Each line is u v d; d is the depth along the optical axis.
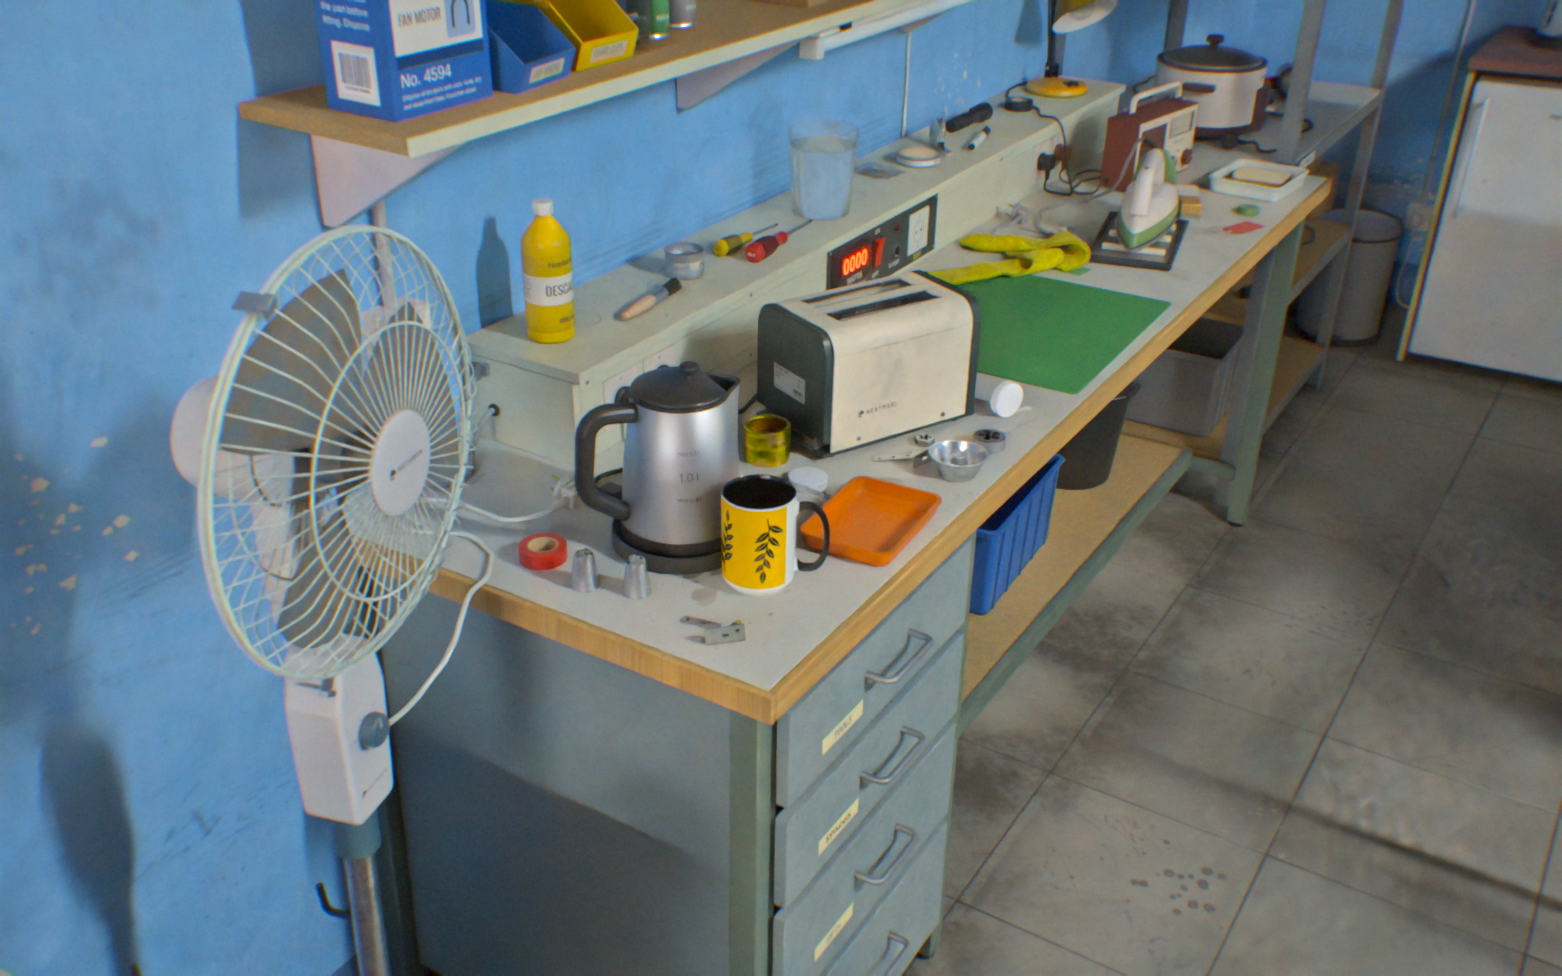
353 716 1.460
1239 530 3.653
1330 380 4.474
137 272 1.584
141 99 1.538
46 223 1.486
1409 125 4.826
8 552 1.546
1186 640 3.219
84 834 1.725
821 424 1.999
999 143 2.974
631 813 1.832
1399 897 2.548
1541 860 2.641
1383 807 2.750
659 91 2.273
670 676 1.617
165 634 1.742
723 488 1.701
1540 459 4.027
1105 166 3.173
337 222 1.761
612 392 2.022
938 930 2.380
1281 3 4.882
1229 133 3.470
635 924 1.917
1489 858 2.641
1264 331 3.431
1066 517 3.336
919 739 1.912
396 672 1.977
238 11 1.608
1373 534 3.648
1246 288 3.653
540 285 1.971
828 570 1.776
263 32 1.640
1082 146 3.337
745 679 1.576
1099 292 2.627
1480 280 4.380
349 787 1.483
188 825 1.853
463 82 1.641
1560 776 2.847
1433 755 2.890
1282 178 3.170
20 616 1.578
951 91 3.149
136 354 1.609
